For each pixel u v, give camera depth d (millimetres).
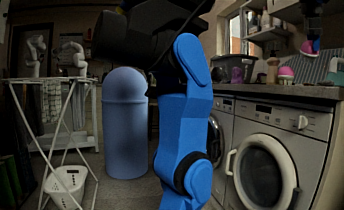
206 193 468
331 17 748
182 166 437
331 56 761
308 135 517
